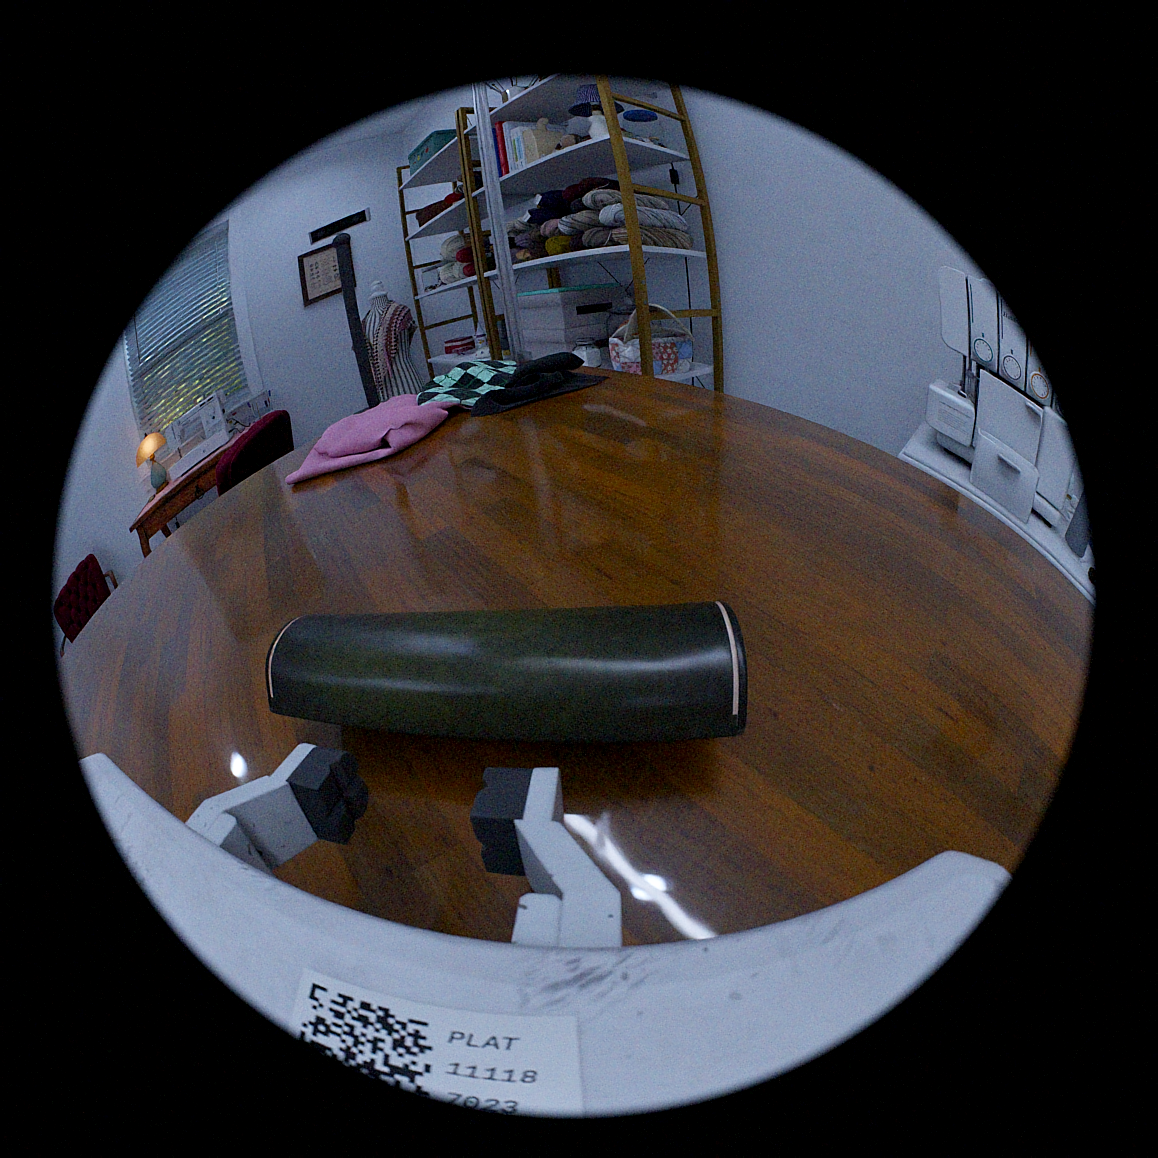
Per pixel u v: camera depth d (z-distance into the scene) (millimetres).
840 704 140
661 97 414
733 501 252
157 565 342
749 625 177
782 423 352
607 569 216
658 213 676
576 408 415
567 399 444
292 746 152
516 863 71
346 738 155
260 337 1623
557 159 594
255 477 468
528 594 209
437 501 295
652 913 98
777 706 146
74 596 921
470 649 125
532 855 60
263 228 1095
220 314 1321
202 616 235
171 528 1737
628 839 118
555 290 945
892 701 135
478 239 978
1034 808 63
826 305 681
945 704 125
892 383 664
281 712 128
